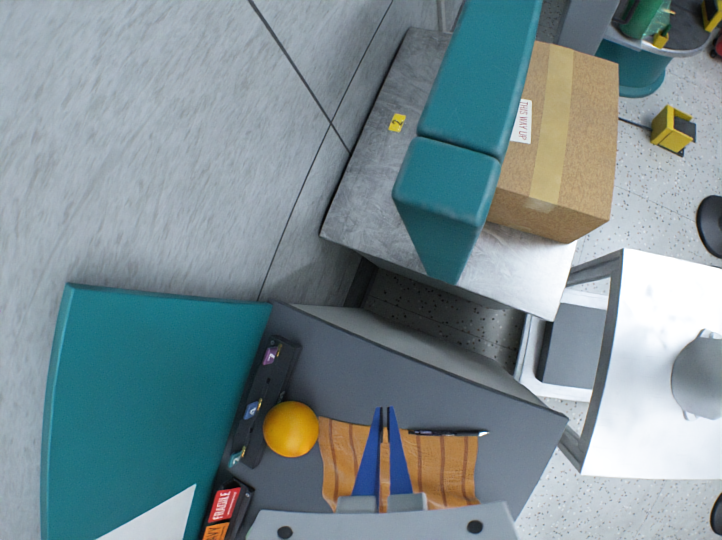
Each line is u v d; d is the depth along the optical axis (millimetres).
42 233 233
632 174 1301
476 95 225
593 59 488
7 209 194
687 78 1252
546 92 503
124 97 267
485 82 225
